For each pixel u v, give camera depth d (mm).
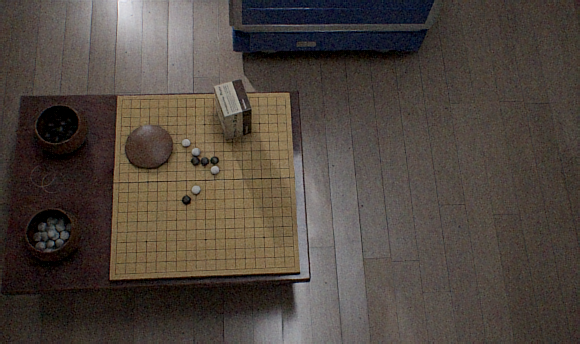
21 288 1484
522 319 1784
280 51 2025
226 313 1737
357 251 1819
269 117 1654
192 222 1546
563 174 1942
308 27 1832
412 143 1945
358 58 2034
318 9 1757
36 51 1969
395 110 1980
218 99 1518
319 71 2009
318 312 1754
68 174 1585
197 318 1728
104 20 2022
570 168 1951
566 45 2101
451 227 1862
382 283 1793
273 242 1542
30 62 1955
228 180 1588
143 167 1577
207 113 1647
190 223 1545
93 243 1531
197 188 1567
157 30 2022
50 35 1991
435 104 1996
